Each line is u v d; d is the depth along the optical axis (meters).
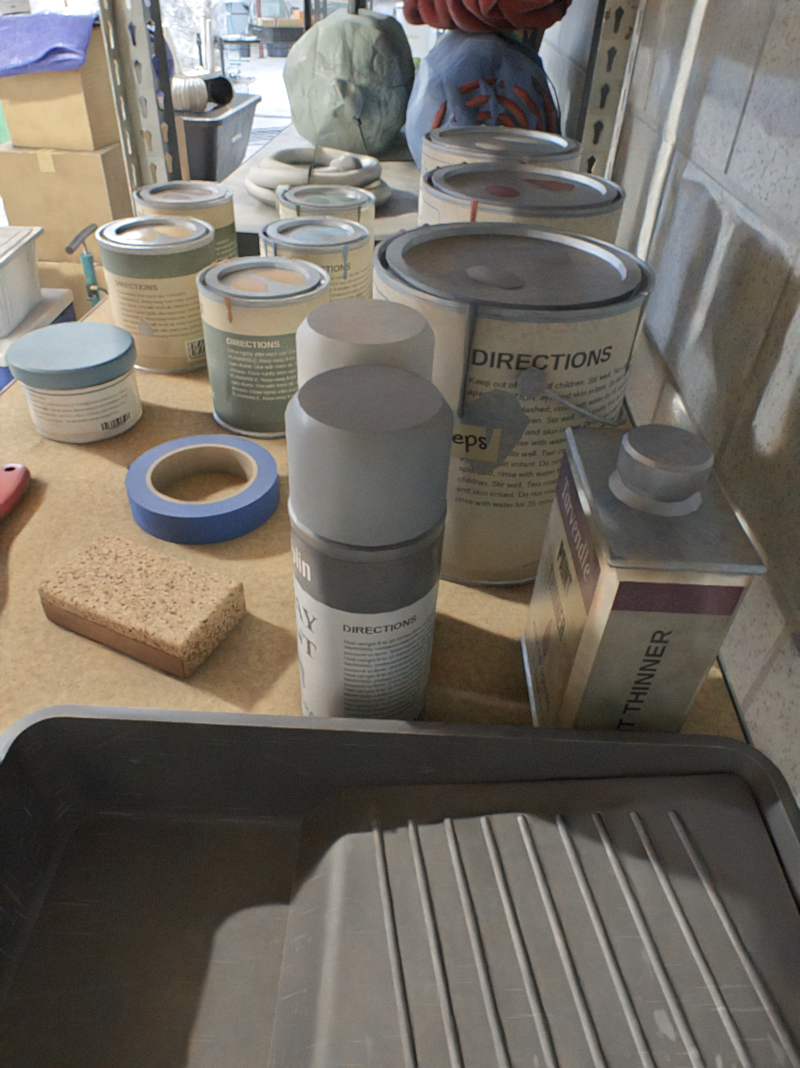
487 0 1.027
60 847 0.329
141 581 0.435
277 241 0.678
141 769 0.330
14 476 0.542
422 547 0.286
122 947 0.298
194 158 3.681
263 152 1.482
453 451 0.427
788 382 0.536
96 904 0.311
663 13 0.941
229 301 0.551
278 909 0.313
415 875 0.296
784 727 0.500
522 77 1.048
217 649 0.434
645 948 0.265
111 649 0.430
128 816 0.343
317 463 0.258
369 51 1.337
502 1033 0.249
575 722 0.337
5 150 2.339
